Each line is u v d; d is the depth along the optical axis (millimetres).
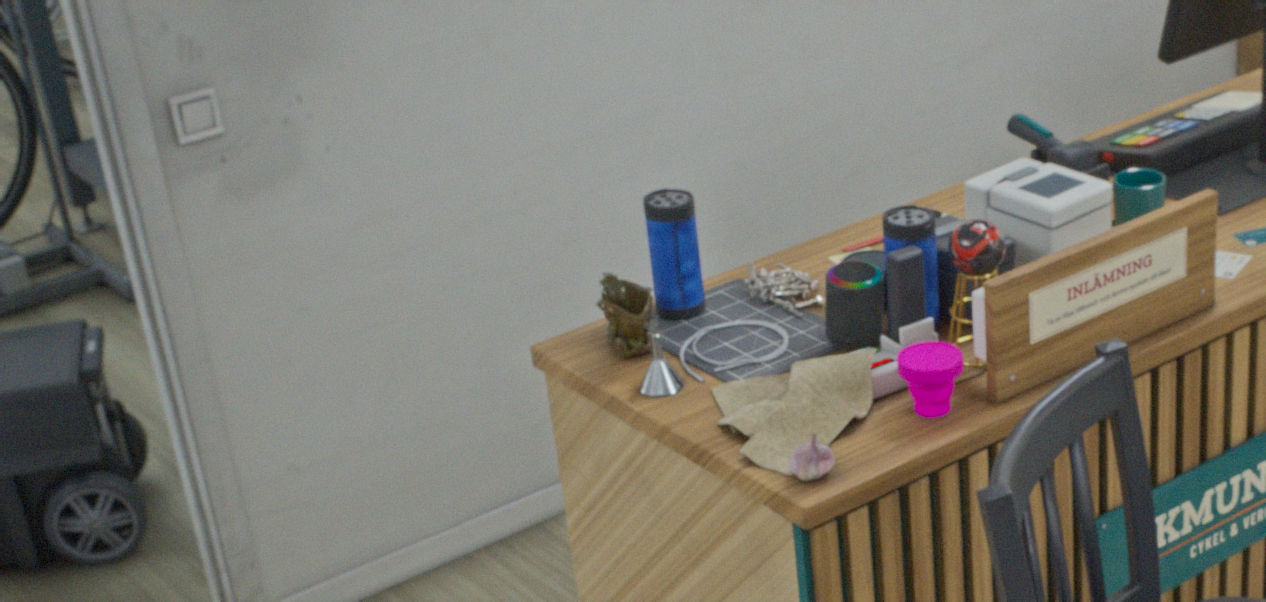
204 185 3782
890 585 2857
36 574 4463
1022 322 2863
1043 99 5043
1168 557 3220
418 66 3966
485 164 4134
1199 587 3331
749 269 3205
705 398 2955
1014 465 2359
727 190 4536
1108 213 3186
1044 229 3124
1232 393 3190
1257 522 3336
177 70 3675
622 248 4415
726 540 2901
